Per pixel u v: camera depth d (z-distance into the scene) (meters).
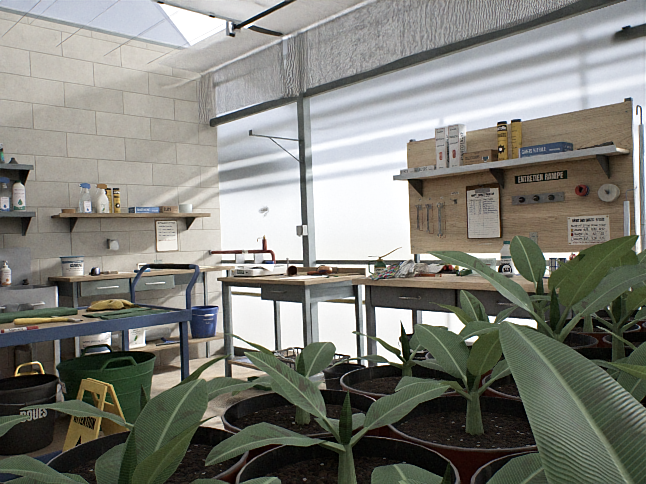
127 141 5.348
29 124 4.793
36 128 4.828
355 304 4.302
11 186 4.692
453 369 0.659
